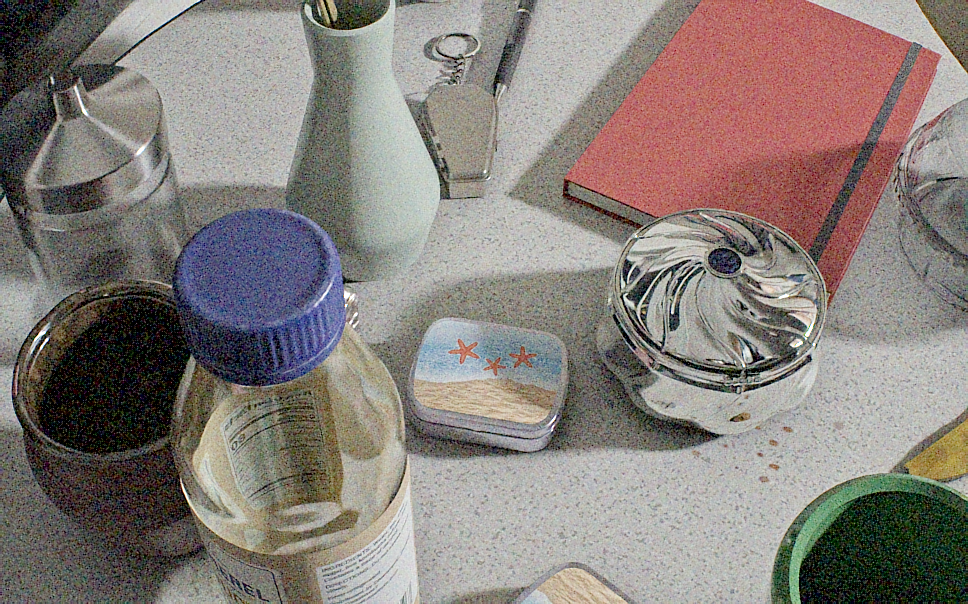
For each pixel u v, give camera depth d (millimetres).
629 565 471
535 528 482
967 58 189
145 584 463
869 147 607
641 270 505
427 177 540
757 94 631
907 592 404
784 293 494
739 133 611
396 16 691
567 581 447
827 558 395
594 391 525
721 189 585
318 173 519
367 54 477
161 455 399
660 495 492
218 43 677
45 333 430
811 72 645
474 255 574
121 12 940
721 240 505
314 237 311
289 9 697
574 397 523
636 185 586
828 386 526
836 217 574
